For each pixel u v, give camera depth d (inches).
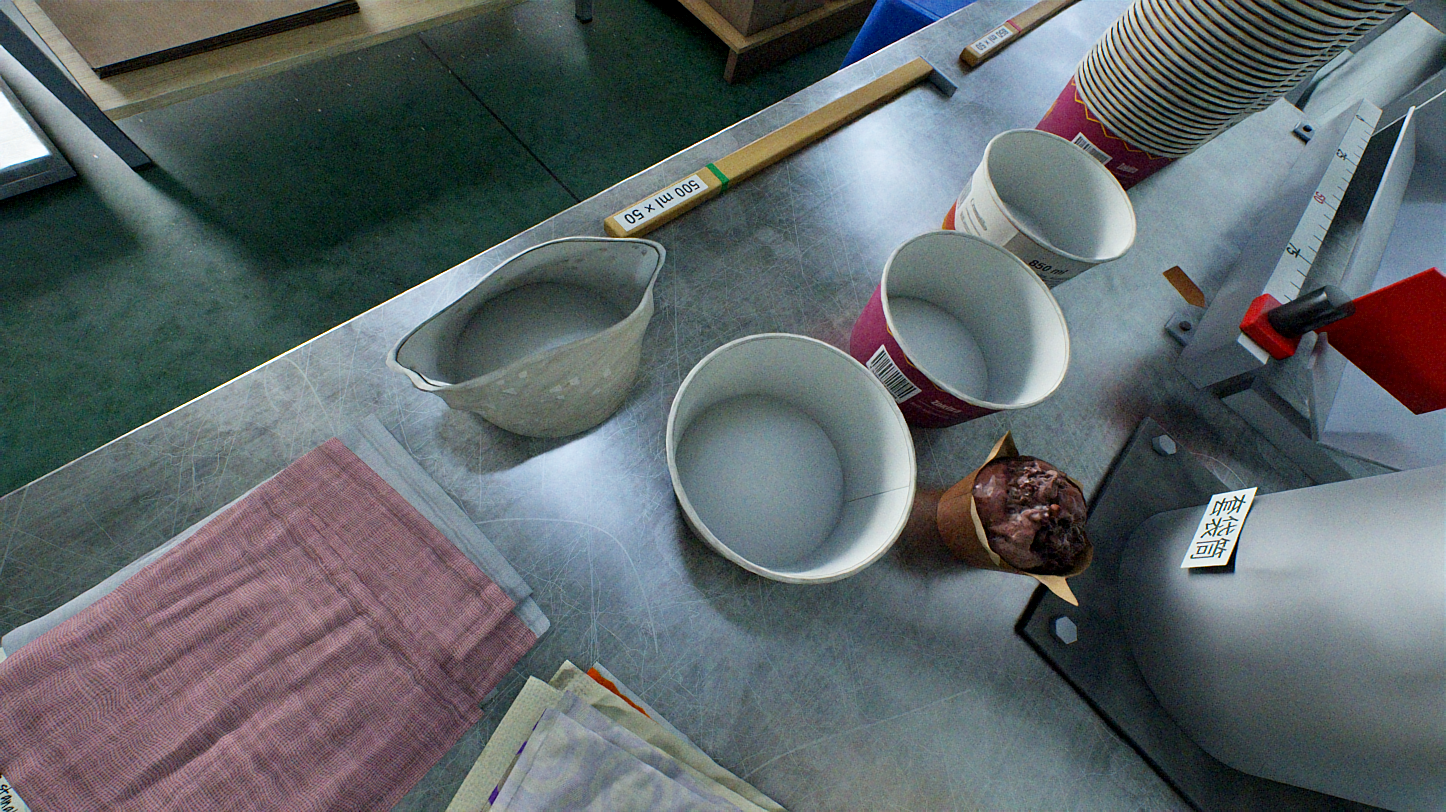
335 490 10.53
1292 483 17.05
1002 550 11.33
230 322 41.70
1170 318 18.96
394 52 56.44
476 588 10.48
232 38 45.24
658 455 12.61
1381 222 20.99
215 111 48.80
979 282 15.08
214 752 8.57
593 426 12.52
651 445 12.67
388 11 51.18
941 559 13.20
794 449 13.21
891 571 12.78
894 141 19.40
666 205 15.11
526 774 9.24
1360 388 17.34
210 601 9.33
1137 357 17.75
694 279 14.89
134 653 8.82
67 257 40.88
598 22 65.80
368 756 9.00
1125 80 17.01
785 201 16.92
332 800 8.69
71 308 39.52
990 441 14.99
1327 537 10.16
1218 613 11.36
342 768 8.85
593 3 67.03
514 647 10.30
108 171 44.29
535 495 11.61
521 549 11.11
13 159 39.81
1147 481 15.40
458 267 13.38
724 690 10.93
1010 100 22.27
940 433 14.71
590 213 14.99
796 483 12.86
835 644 11.80
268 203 46.39
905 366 12.51
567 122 58.06
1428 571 8.64
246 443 10.74
